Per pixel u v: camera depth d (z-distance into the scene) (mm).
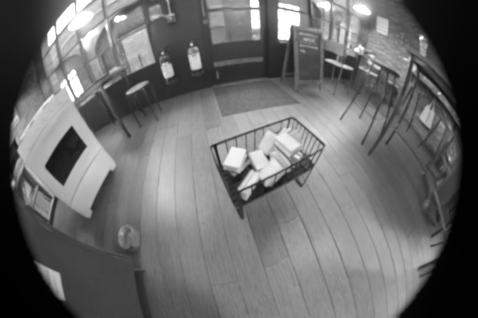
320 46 1242
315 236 580
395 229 418
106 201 786
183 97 1747
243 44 1507
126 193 835
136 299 297
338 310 254
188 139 1145
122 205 769
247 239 624
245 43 1500
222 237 640
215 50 1497
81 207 577
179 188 846
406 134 973
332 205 671
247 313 365
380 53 1189
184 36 1225
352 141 975
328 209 661
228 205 754
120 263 360
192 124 1282
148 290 417
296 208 700
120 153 1144
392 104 1423
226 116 1310
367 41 1330
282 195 761
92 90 737
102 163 842
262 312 361
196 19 1091
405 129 1045
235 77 1870
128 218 706
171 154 1050
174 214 733
